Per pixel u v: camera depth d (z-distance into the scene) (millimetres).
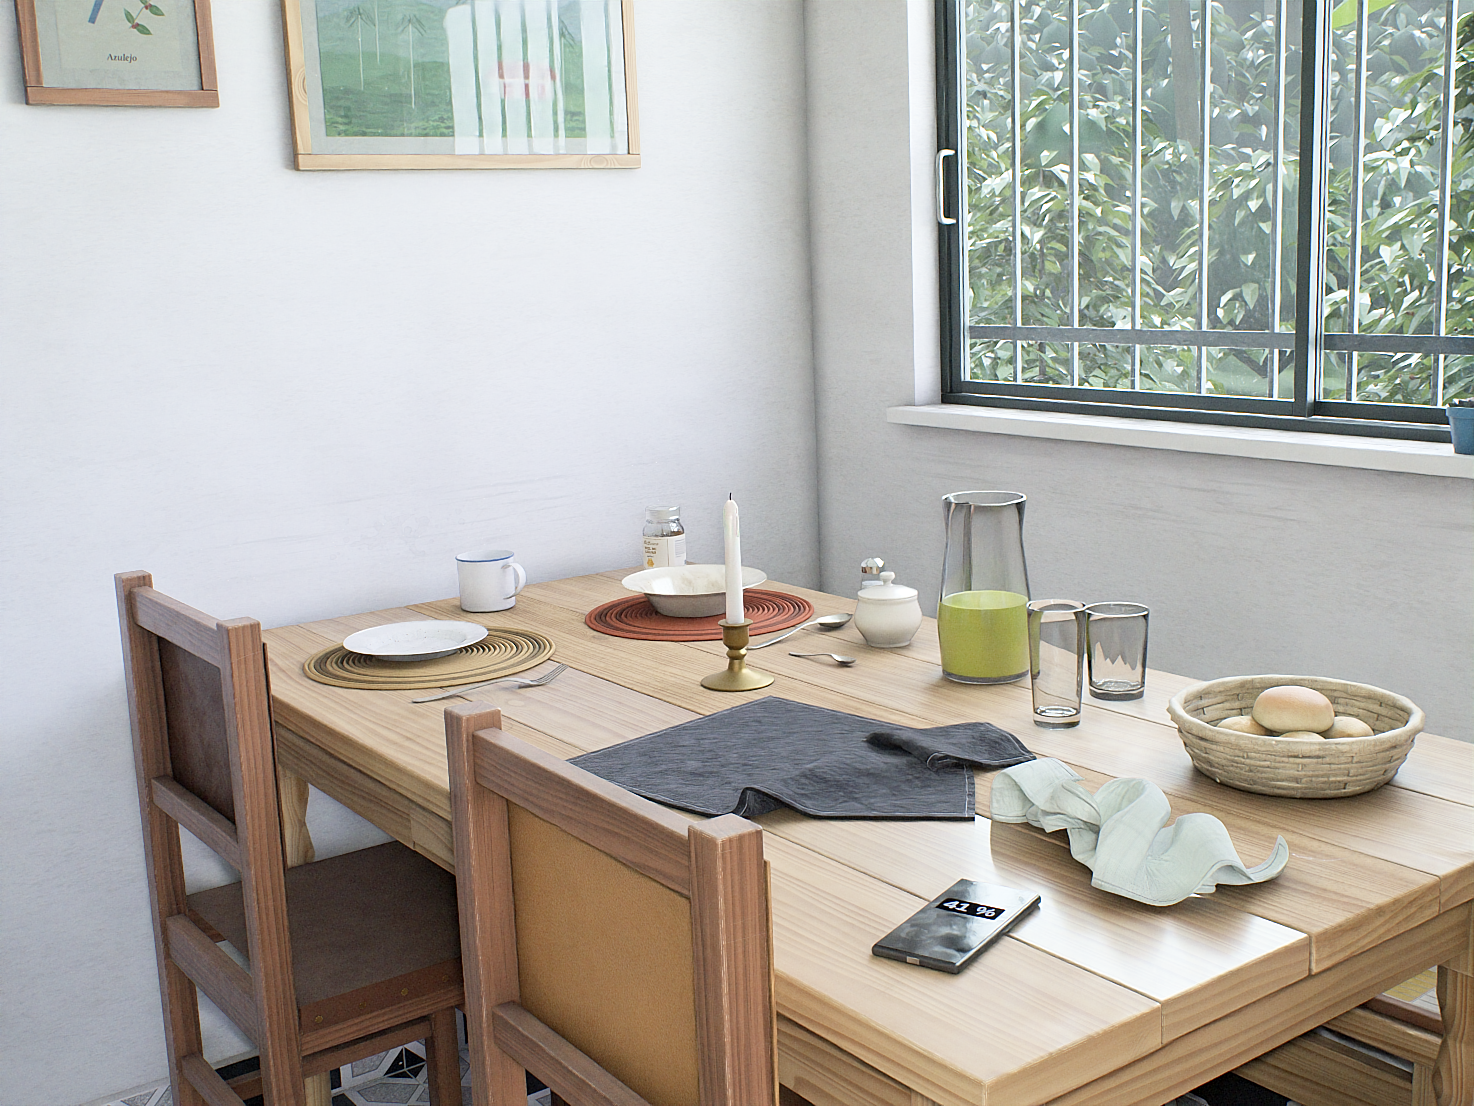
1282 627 2203
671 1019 1227
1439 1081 1585
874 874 1363
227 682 1774
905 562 2812
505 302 2563
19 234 2135
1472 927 1527
